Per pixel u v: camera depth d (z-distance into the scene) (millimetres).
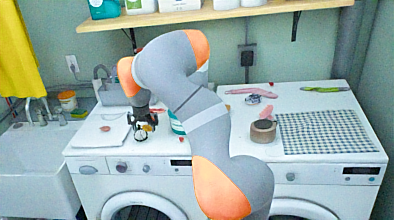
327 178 1365
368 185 1353
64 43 2189
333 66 1869
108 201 1753
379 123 1667
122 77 1291
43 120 2114
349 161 1299
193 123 927
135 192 1681
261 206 956
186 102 914
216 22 1922
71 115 2169
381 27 1656
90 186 1740
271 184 940
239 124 1604
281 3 1528
